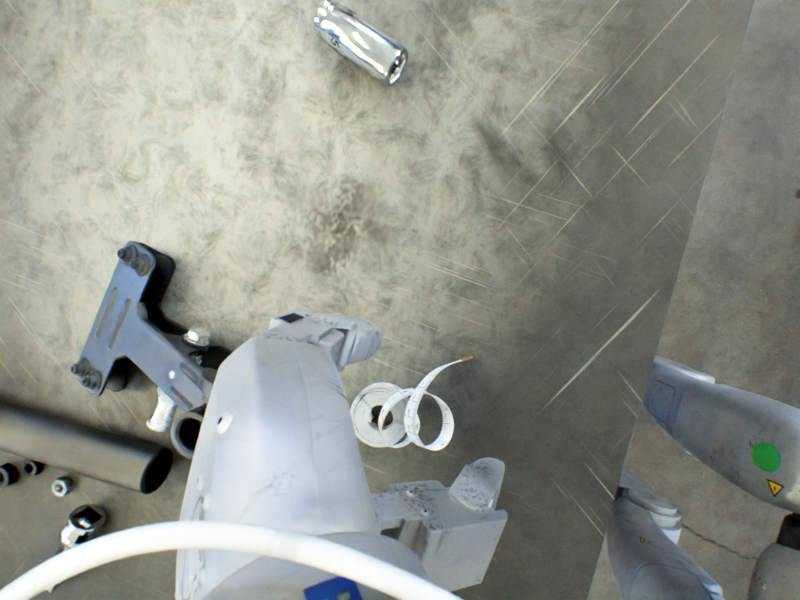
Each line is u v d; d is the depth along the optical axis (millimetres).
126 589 344
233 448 107
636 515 675
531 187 284
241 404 116
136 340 293
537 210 284
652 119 271
